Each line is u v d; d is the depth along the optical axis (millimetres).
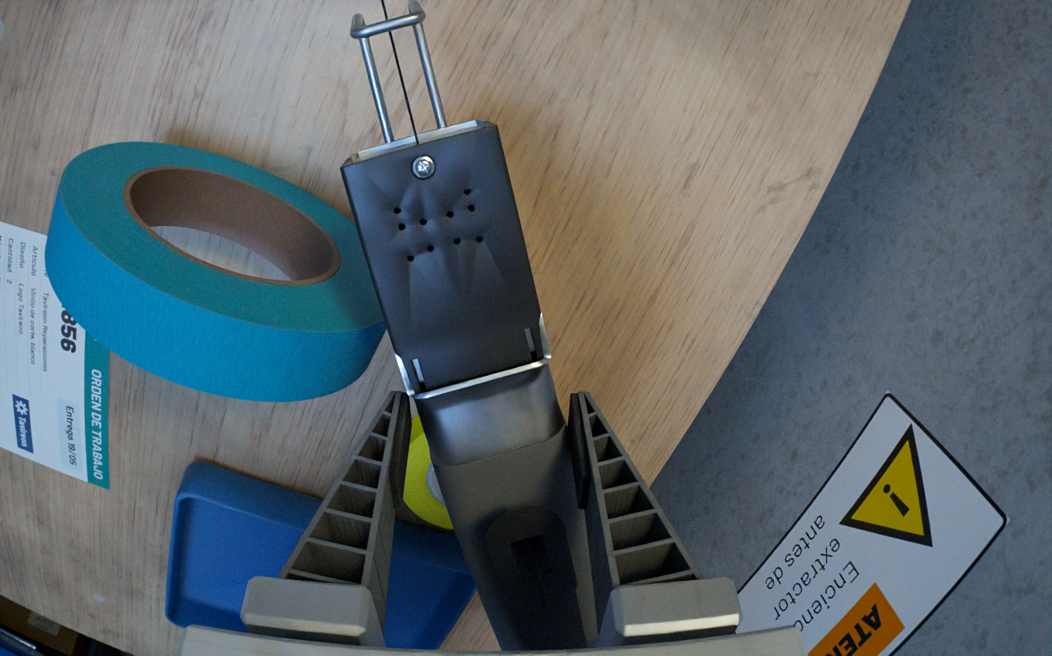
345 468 151
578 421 172
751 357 381
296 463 322
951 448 225
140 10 211
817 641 253
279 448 317
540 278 297
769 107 274
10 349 265
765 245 306
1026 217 211
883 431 266
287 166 256
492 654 100
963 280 242
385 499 147
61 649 1298
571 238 290
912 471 241
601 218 288
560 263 295
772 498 323
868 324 296
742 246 305
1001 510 189
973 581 189
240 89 237
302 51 235
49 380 277
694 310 316
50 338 268
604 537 134
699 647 101
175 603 340
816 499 292
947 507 216
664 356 326
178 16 217
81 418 290
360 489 145
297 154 254
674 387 335
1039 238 202
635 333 317
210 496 291
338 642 110
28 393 278
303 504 320
